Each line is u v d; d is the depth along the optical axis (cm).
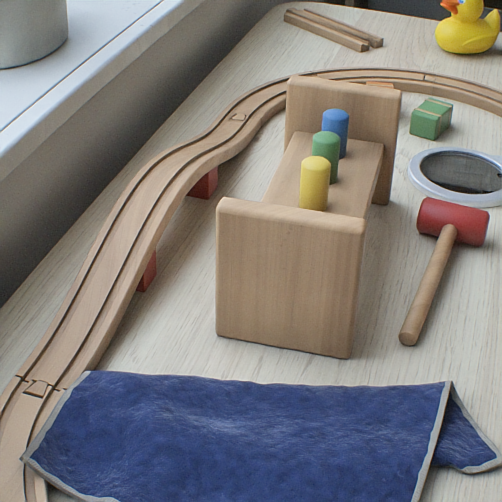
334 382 61.6
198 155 79.2
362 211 67.9
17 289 69.3
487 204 81.3
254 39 114.5
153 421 55.2
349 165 73.8
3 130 67.7
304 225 58.0
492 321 67.6
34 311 67.0
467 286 71.2
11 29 75.7
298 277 60.4
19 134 67.1
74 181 82.8
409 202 81.7
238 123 91.2
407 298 69.7
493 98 99.4
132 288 66.0
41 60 79.4
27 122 68.8
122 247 67.8
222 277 62.0
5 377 60.8
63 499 52.1
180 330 65.8
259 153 88.5
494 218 80.0
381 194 80.2
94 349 61.6
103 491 52.0
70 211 83.3
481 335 66.2
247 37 115.0
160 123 101.4
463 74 107.8
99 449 54.8
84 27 86.6
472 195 81.6
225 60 108.2
